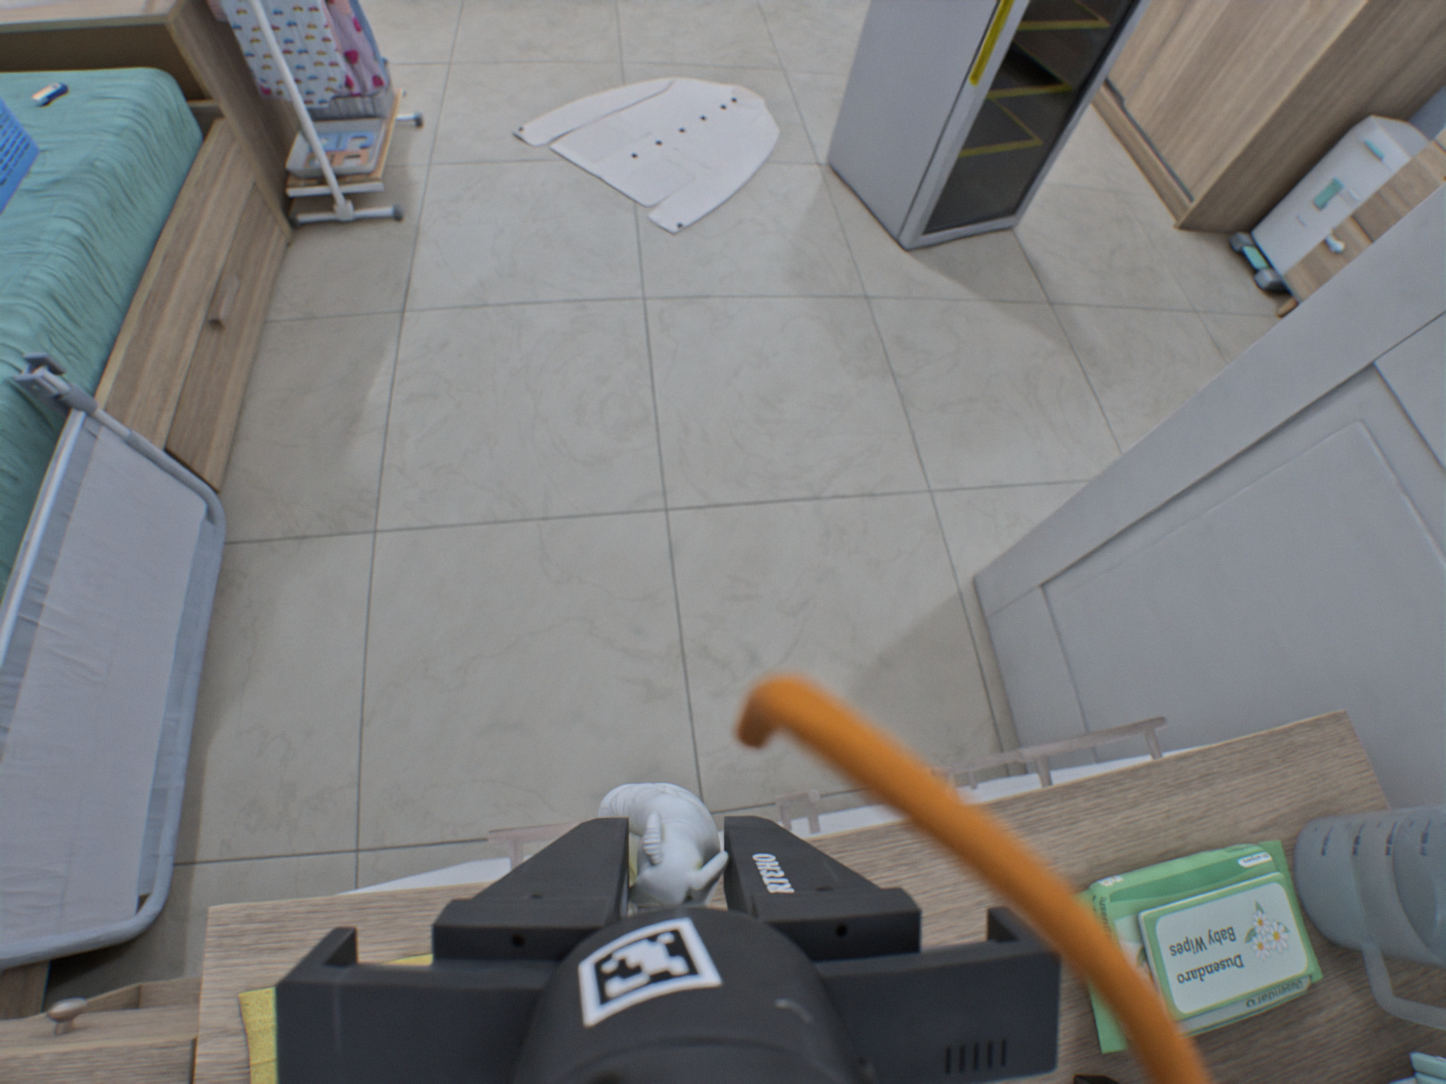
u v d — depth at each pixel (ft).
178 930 2.875
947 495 4.695
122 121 3.194
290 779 3.288
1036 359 5.472
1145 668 2.846
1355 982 1.283
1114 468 2.971
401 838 3.252
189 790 3.172
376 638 3.705
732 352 5.013
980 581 4.296
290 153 4.752
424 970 0.346
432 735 3.514
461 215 5.348
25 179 2.883
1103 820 1.394
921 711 3.959
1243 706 2.320
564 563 4.083
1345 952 1.312
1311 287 5.859
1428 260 1.576
